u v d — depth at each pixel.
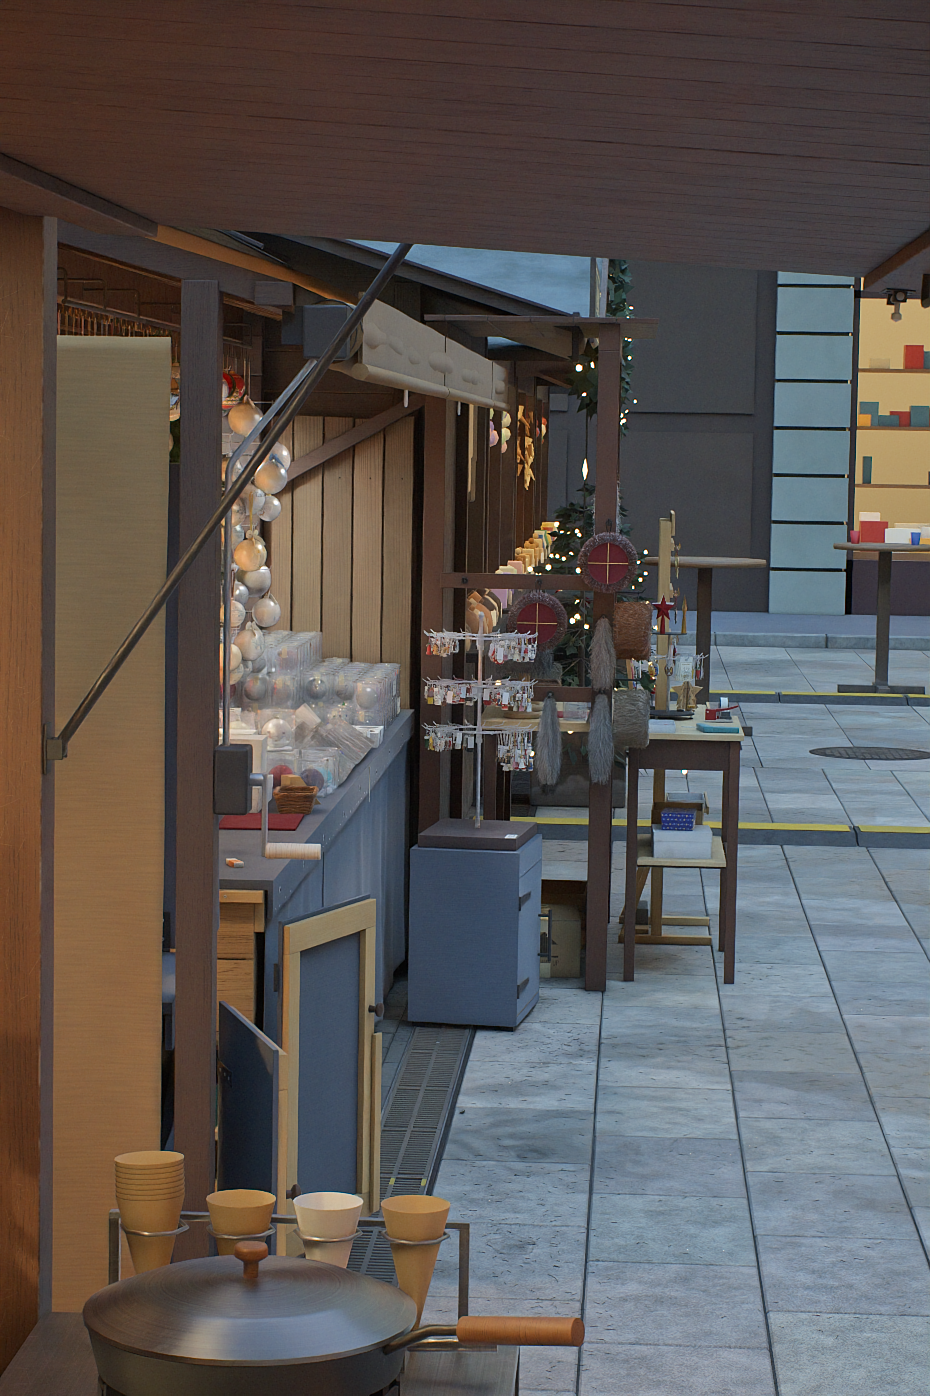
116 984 4.759
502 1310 6.221
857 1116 8.073
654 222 2.730
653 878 10.764
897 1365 5.896
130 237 4.670
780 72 1.579
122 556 4.692
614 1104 8.168
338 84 1.801
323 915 6.332
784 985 10.004
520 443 19.979
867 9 1.334
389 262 3.373
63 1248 4.789
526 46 1.558
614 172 2.250
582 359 10.017
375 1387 2.998
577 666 14.919
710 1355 5.942
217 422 4.684
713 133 1.914
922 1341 6.057
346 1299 3.031
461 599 11.140
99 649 4.708
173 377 7.611
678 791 15.496
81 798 4.729
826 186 2.228
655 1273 6.517
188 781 4.736
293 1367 2.920
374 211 2.873
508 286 15.546
